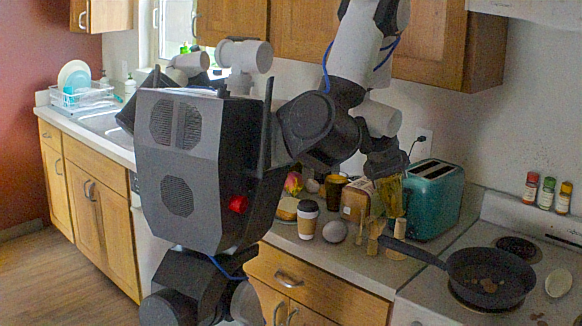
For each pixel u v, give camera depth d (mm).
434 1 1271
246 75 994
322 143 853
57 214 2978
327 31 1544
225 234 874
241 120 858
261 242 1557
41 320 2262
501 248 1395
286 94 2181
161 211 914
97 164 2307
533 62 1415
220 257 979
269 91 855
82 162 2447
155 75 958
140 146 880
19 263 2750
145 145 873
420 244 1438
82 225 2662
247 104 868
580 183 1379
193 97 818
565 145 1396
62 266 2799
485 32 1281
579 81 1315
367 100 1111
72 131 2412
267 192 961
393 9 894
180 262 956
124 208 2192
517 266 1229
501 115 1537
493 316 1086
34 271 2695
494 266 1276
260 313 1108
